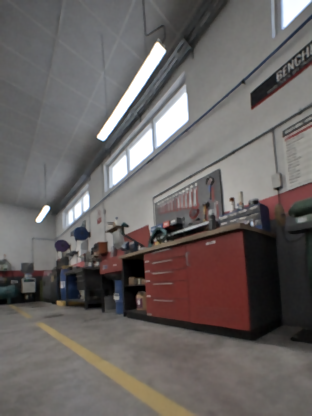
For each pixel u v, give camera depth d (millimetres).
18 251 7970
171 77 3152
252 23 2191
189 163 2851
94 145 4895
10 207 7937
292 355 1185
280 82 1957
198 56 2742
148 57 1933
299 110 1809
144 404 792
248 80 2204
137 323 2420
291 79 1888
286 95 1918
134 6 2607
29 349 1625
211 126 2567
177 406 766
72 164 5604
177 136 2947
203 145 2663
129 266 2975
